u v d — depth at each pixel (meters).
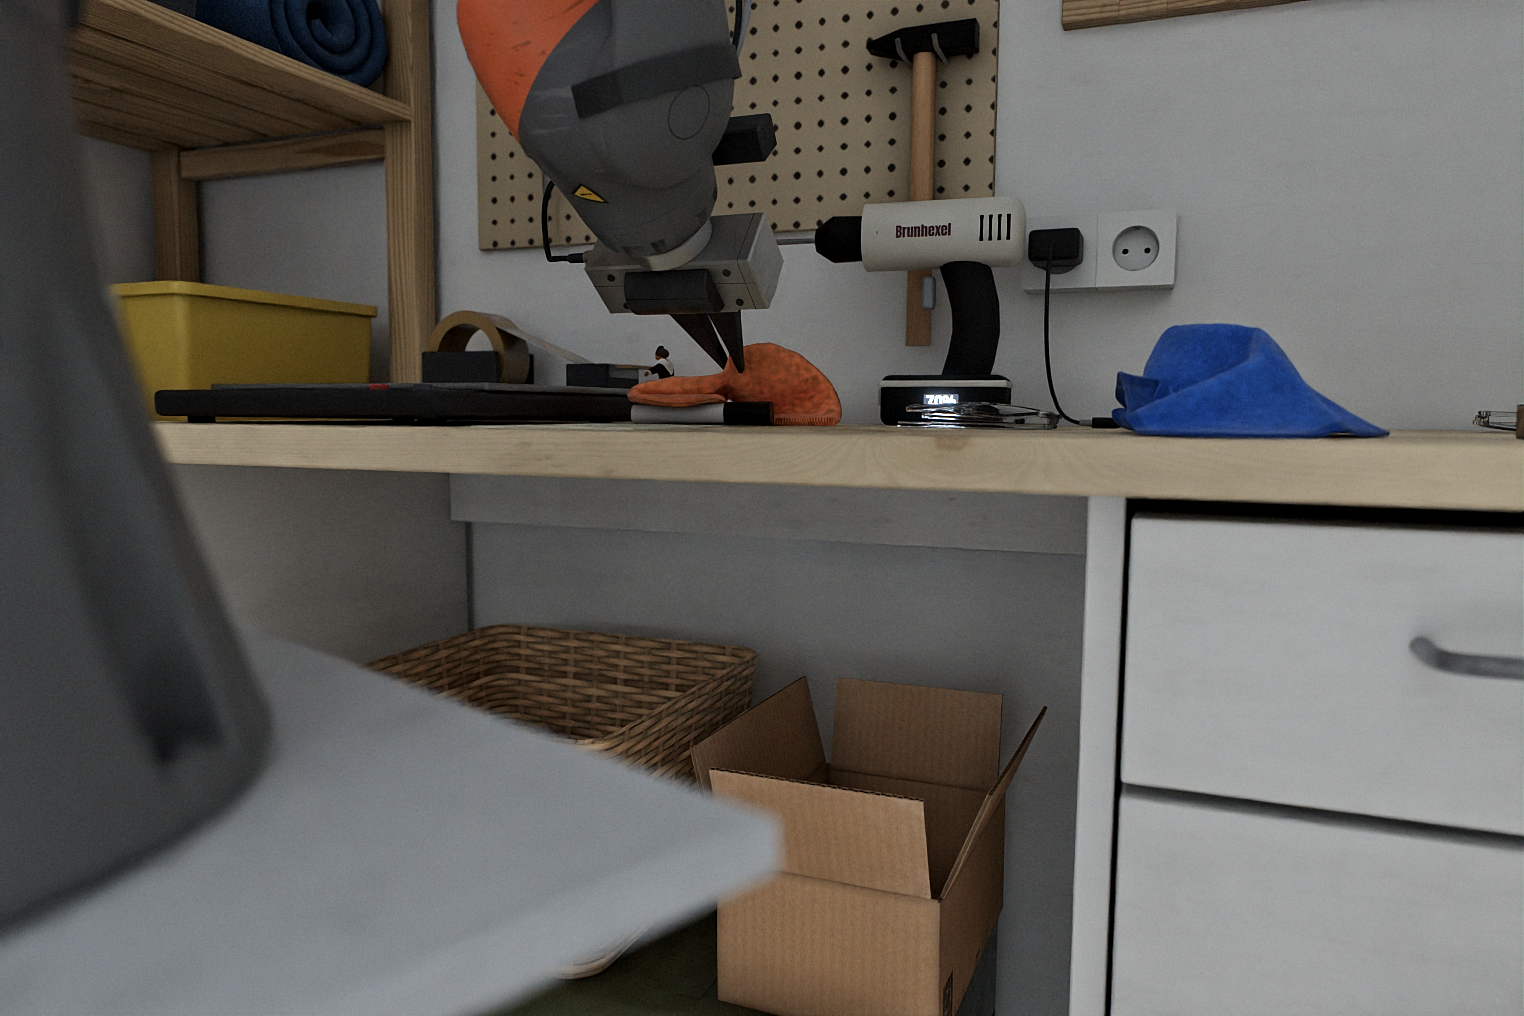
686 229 0.725
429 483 1.207
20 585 0.176
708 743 0.802
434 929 0.165
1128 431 0.721
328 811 0.212
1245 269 0.944
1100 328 0.995
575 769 0.238
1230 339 0.613
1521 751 0.471
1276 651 0.506
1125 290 0.980
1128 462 0.506
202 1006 0.143
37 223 0.199
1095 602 0.551
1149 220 0.932
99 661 0.187
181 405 0.817
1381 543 0.485
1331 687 0.498
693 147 0.638
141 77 1.058
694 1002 0.785
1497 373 0.880
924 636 1.086
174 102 1.145
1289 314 0.934
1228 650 0.514
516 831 0.203
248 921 0.167
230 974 0.151
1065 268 0.979
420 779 0.231
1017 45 1.001
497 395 0.788
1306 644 0.500
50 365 0.200
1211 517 0.532
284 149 1.297
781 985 0.764
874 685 0.979
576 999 0.790
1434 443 0.468
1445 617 0.478
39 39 0.209
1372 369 0.914
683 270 0.771
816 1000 0.753
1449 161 0.879
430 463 0.663
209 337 1.016
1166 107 0.957
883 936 0.728
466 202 1.252
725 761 0.820
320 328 1.142
